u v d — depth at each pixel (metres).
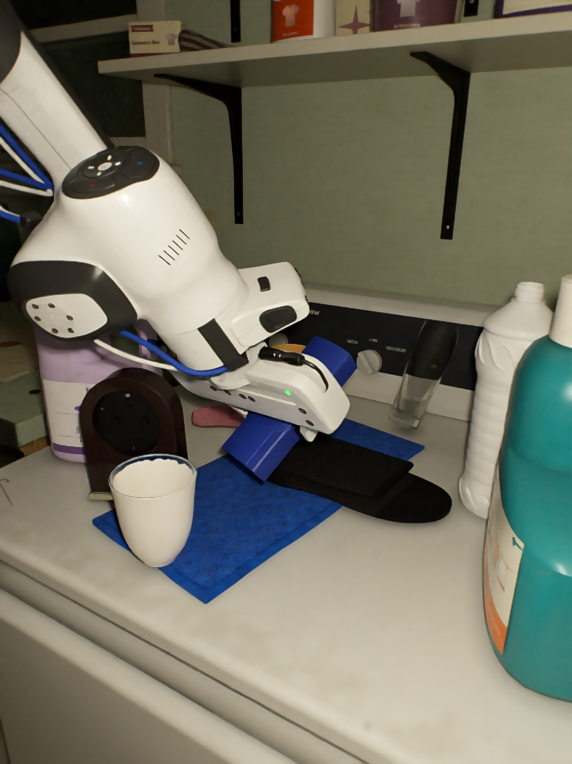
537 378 0.458
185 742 0.488
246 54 0.842
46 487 0.697
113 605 0.519
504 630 0.438
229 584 0.535
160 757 0.518
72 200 0.396
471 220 1.020
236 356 0.489
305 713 0.424
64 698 0.584
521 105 0.928
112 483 0.530
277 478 0.698
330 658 0.461
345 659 0.460
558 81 0.893
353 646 0.473
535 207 0.962
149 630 0.498
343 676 0.445
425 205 1.054
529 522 0.418
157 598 0.522
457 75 0.916
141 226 0.401
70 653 0.556
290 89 1.121
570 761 0.383
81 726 0.583
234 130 1.191
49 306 0.450
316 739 0.444
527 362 0.479
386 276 1.134
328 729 0.415
